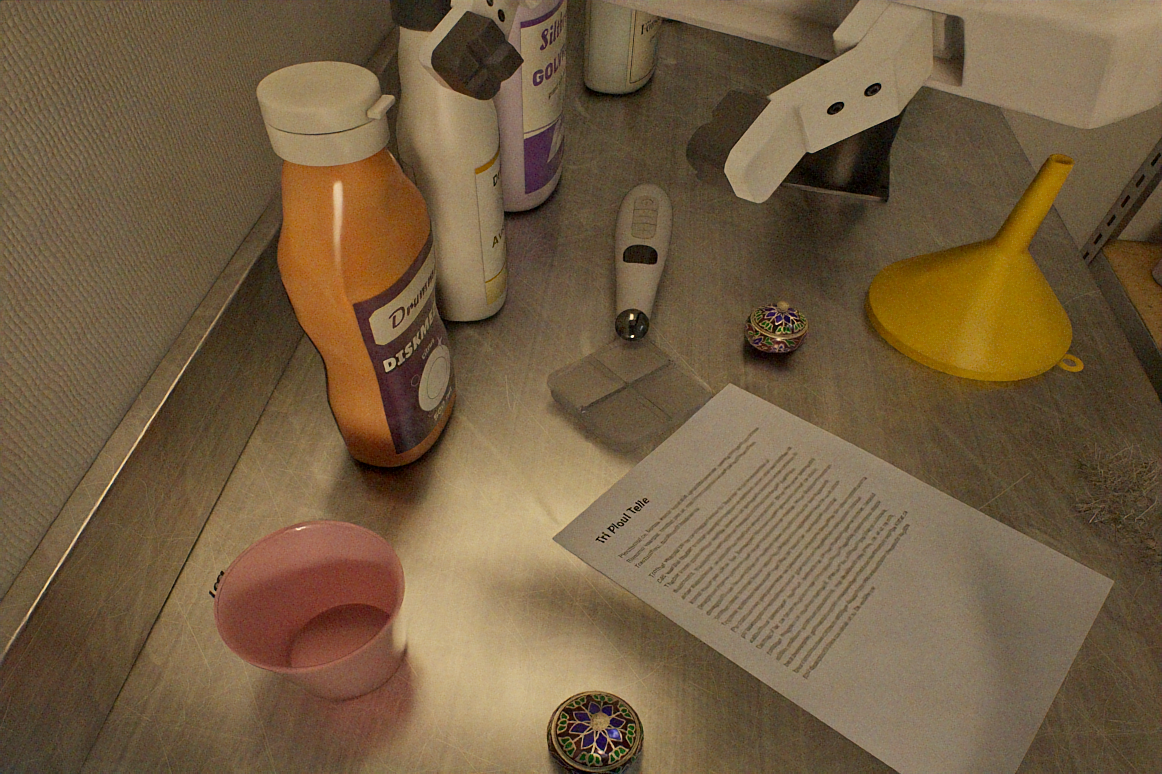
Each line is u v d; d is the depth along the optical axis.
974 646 0.343
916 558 0.374
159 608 0.344
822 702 0.325
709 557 0.372
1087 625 0.351
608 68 0.671
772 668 0.335
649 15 0.645
